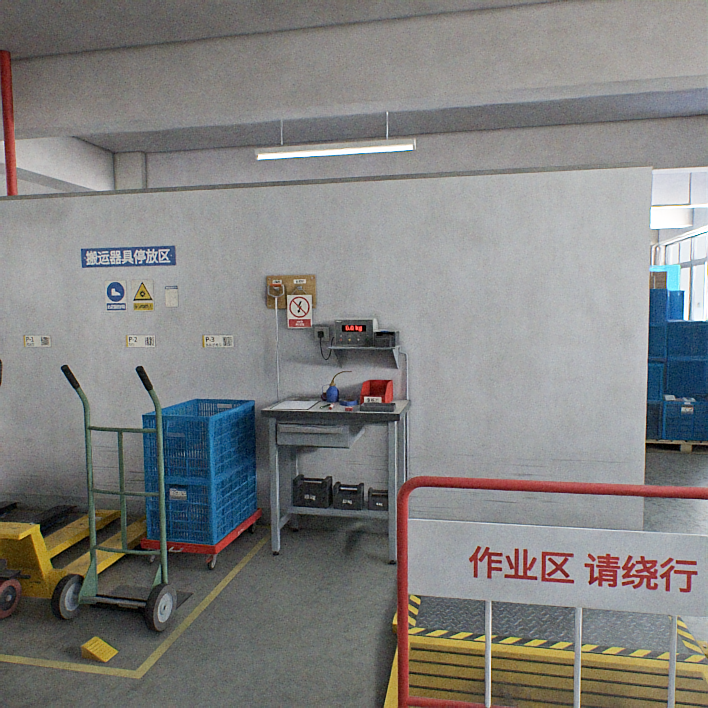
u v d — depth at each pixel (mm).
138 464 4224
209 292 4019
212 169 7105
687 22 3596
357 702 2243
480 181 3616
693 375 6386
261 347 3975
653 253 12423
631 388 3533
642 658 2398
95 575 2968
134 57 4319
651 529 3925
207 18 3901
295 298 3869
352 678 2388
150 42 4245
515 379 3663
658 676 2293
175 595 2847
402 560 1738
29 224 4253
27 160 5879
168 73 4276
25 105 4523
